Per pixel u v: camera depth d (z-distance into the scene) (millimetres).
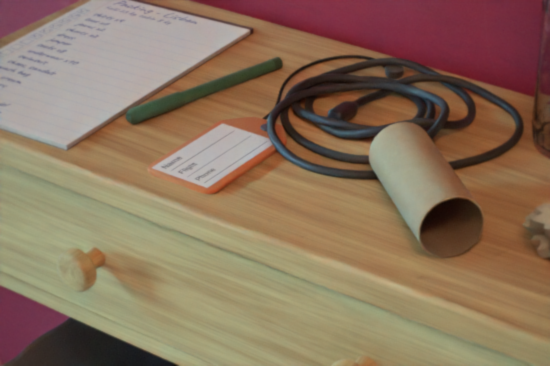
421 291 833
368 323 880
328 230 892
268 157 973
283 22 1203
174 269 963
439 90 1065
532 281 841
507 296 828
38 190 1013
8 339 1621
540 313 812
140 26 1156
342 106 1015
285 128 1002
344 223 899
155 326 998
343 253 869
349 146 988
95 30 1149
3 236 1059
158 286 979
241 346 955
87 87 1057
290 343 927
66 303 1053
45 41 1131
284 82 1069
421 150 894
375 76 1071
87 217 993
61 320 1546
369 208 915
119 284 1002
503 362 830
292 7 1191
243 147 977
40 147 985
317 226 896
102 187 953
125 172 955
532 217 857
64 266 985
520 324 803
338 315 892
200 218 911
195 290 959
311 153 979
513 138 986
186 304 970
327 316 898
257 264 915
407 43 1139
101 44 1125
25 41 1131
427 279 844
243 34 1143
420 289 834
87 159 970
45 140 988
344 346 900
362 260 862
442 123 975
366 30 1157
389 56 1118
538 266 856
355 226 896
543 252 858
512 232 890
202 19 1168
